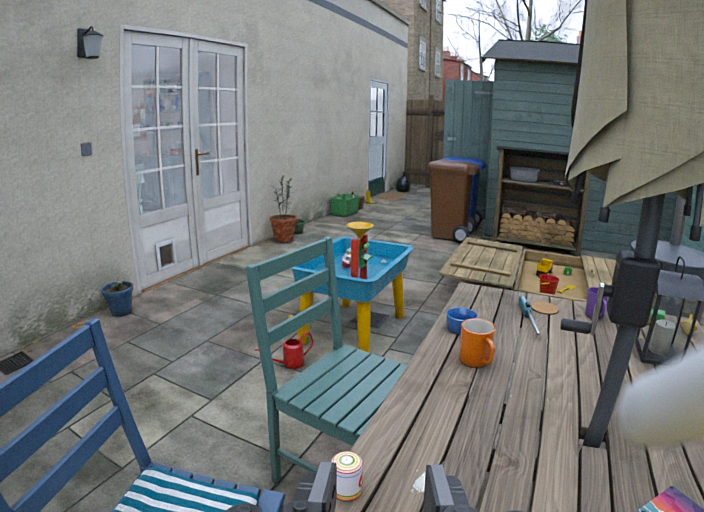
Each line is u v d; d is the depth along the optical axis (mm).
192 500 849
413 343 2604
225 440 1724
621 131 493
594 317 673
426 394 907
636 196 488
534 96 4424
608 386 680
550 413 817
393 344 2592
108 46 2558
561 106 4325
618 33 465
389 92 7584
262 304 1299
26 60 2038
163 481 903
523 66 4381
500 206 4880
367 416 1254
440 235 4892
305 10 4743
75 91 2406
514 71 4439
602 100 508
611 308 642
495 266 3252
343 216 5970
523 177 4435
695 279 900
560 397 869
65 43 2245
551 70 4258
